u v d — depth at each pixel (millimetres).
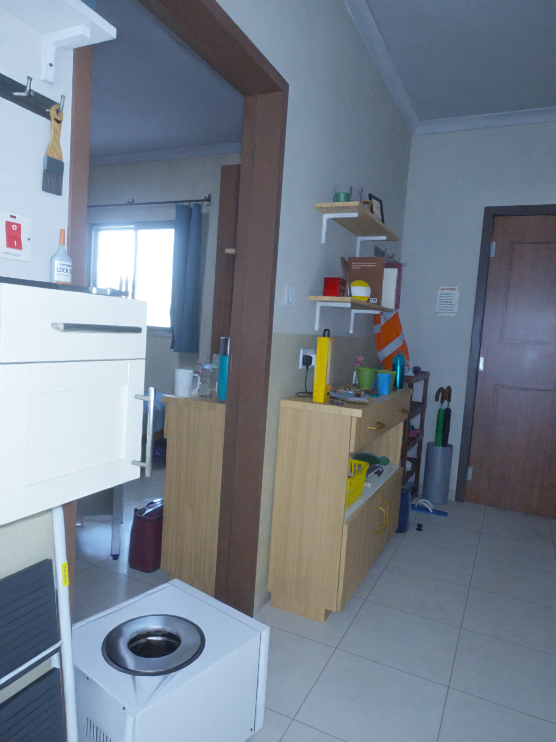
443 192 3688
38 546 1073
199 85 3359
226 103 3602
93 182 5100
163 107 3743
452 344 3712
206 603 1559
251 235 1933
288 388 2175
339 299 2202
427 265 3760
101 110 3874
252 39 1638
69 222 1056
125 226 5039
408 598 2299
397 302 2813
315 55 2088
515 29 2533
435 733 1520
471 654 1918
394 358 2833
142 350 952
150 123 4063
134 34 2811
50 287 808
